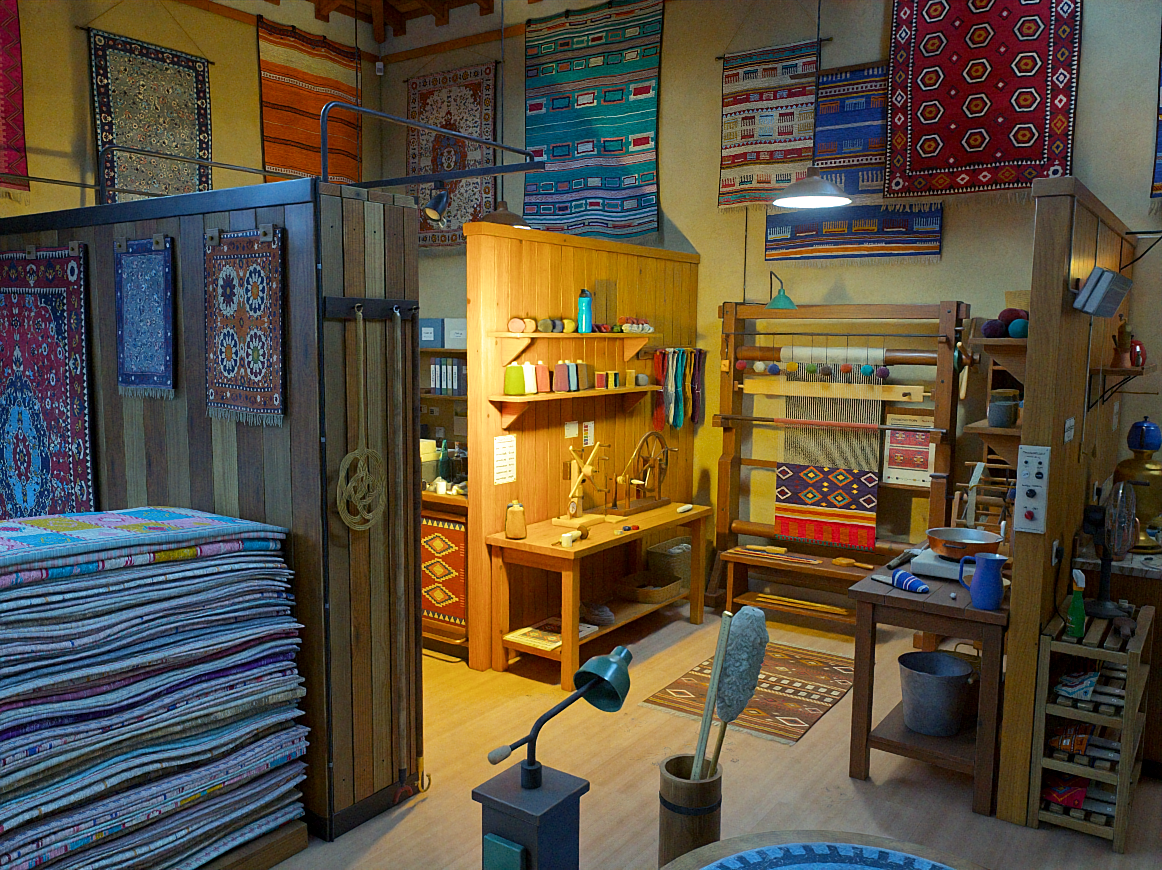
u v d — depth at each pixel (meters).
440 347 7.564
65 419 3.963
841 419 5.633
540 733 4.128
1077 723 3.591
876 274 5.737
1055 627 3.385
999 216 5.310
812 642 5.381
